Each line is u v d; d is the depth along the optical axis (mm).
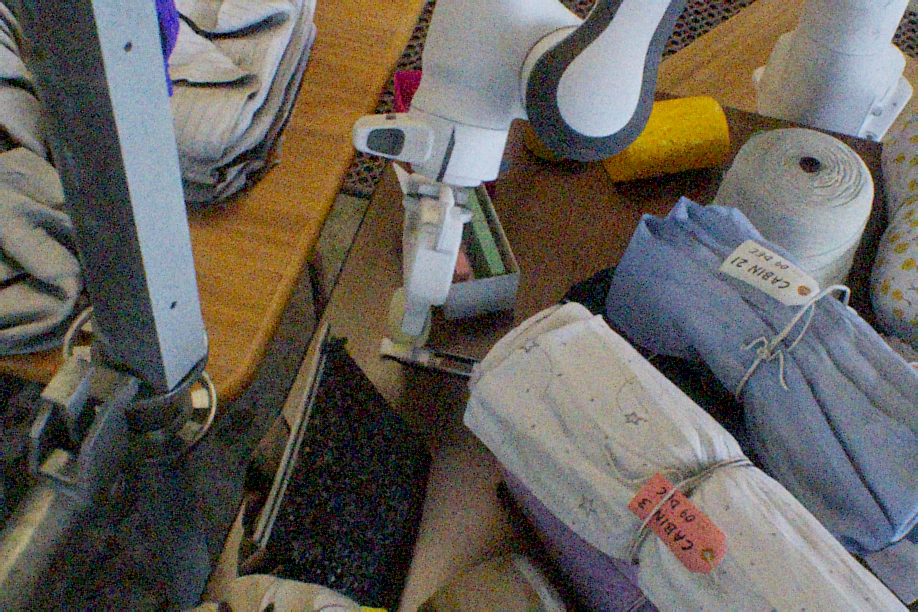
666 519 871
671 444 897
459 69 1019
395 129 1039
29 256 1158
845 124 1521
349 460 1000
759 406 997
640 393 924
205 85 1326
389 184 1394
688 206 1103
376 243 1337
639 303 1075
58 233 1198
